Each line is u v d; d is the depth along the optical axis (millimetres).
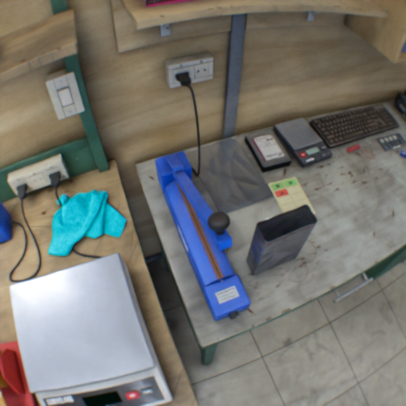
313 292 778
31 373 510
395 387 1223
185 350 1420
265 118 1111
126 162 1027
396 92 1272
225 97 961
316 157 1010
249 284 795
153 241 1495
